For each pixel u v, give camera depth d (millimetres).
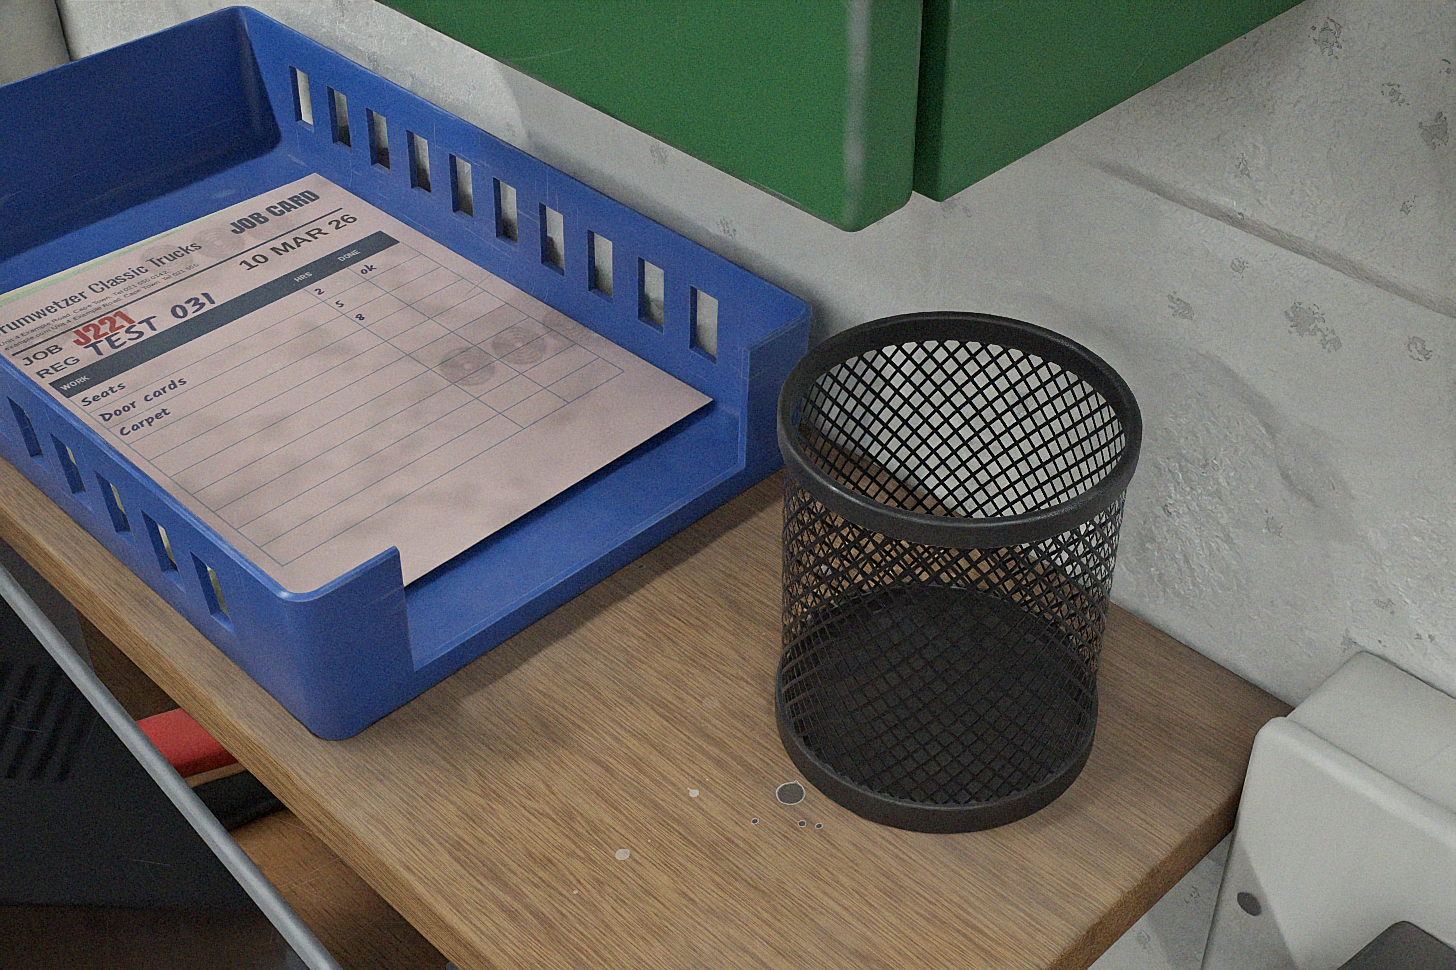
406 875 441
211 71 699
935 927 427
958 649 411
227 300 626
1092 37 314
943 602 507
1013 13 294
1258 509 464
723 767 466
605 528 534
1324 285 420
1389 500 433
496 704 485
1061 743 467
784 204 544
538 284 627
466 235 647
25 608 666
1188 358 458
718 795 459
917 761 435
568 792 461
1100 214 458
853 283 538
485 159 619
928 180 303
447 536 528
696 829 451
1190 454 472
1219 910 476
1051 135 319
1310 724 438
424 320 615
